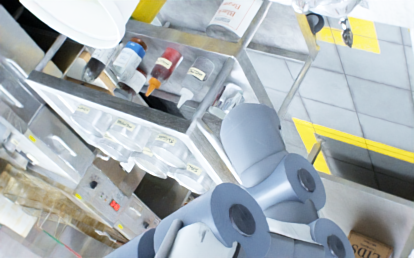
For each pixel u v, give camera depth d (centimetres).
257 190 17.4
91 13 96.1
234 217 12.2
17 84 303.9
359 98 273.2
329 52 253.5
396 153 300.3
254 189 17.5
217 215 11.9
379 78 250.5
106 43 92.4
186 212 12.5
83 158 354.2
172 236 11.9
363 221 342.1
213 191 12.3
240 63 186.0
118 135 204.2
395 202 295.4
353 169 344.8
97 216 380.8
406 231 321.0
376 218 327.3
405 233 324.3
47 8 95.0
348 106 284.9
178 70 220.9
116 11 81.5
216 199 12.2
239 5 209.9
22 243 447.4
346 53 247.5
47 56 215.4
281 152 17.5
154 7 224.8
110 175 377.9
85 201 365.2
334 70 263.8
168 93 245.3
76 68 372.0
